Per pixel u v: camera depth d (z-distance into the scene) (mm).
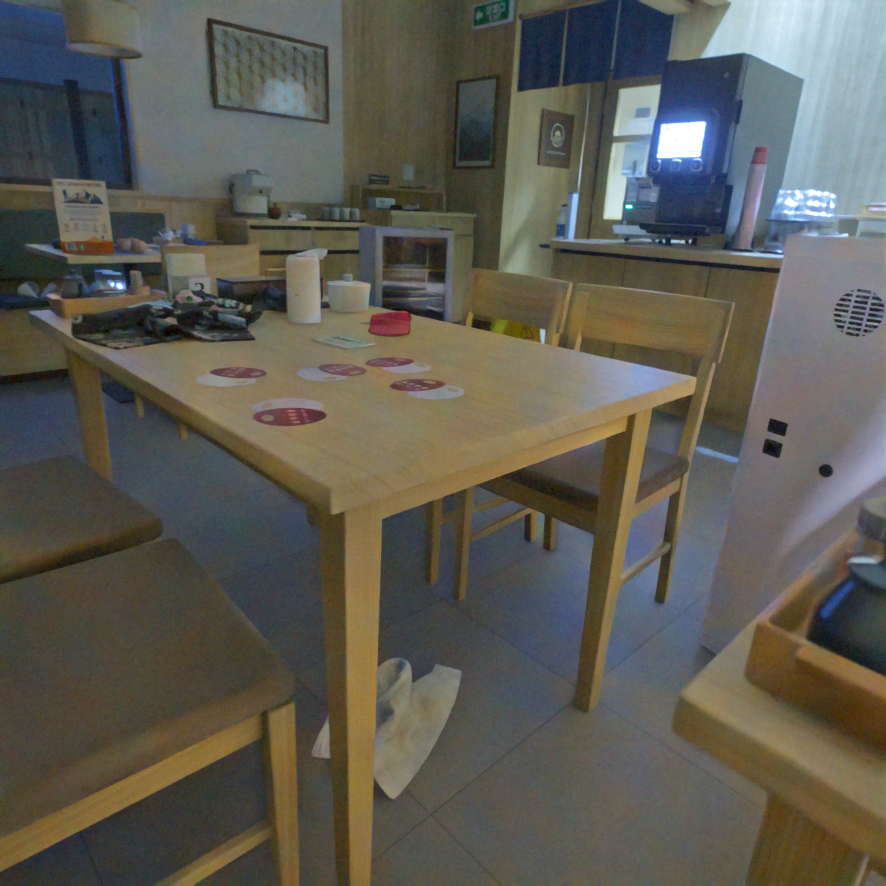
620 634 1566
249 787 1112
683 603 1704
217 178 4169
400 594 1687
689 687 363
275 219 4303
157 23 3692
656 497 1464
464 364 1101
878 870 361
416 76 4993
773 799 382
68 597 882
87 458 1500
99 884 945
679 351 1556
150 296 1442
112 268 3813
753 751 332
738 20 3581
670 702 1352
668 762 1203
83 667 753
